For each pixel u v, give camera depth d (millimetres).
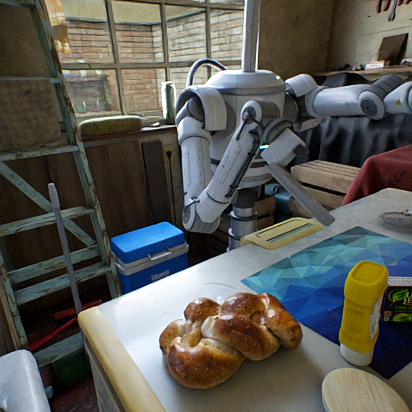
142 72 5256
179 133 1158
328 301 627
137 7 6142
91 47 4750
